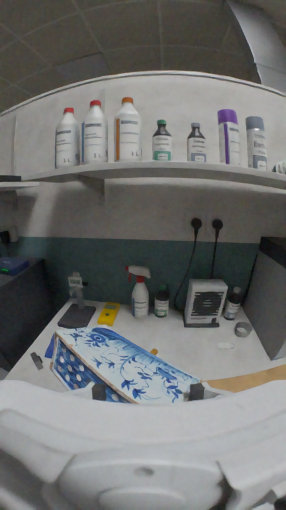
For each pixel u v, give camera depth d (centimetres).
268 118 45.1
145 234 68.2
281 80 41.1
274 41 29.2
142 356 17.4
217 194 59.2
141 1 38.2
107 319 64.3
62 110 57.9
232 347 47.8
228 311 61.3
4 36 43.6
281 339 35.6
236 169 34.0
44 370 40.3
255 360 39.7
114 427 5.0
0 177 49.7
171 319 66.9
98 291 79.5
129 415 6.2
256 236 60.6
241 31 34.2
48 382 36.4
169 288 73.2
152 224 66.6
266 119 45.5
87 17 52.2
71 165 49.3
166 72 46.7
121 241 70.6
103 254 73.5
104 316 66.1
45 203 71.3
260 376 32.9
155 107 53.1
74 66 118.6
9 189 60.9
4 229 74.7
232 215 60.3
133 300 66.5
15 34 47.2
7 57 71.7
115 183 64.3
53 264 79.7
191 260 61.8
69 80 144.5
